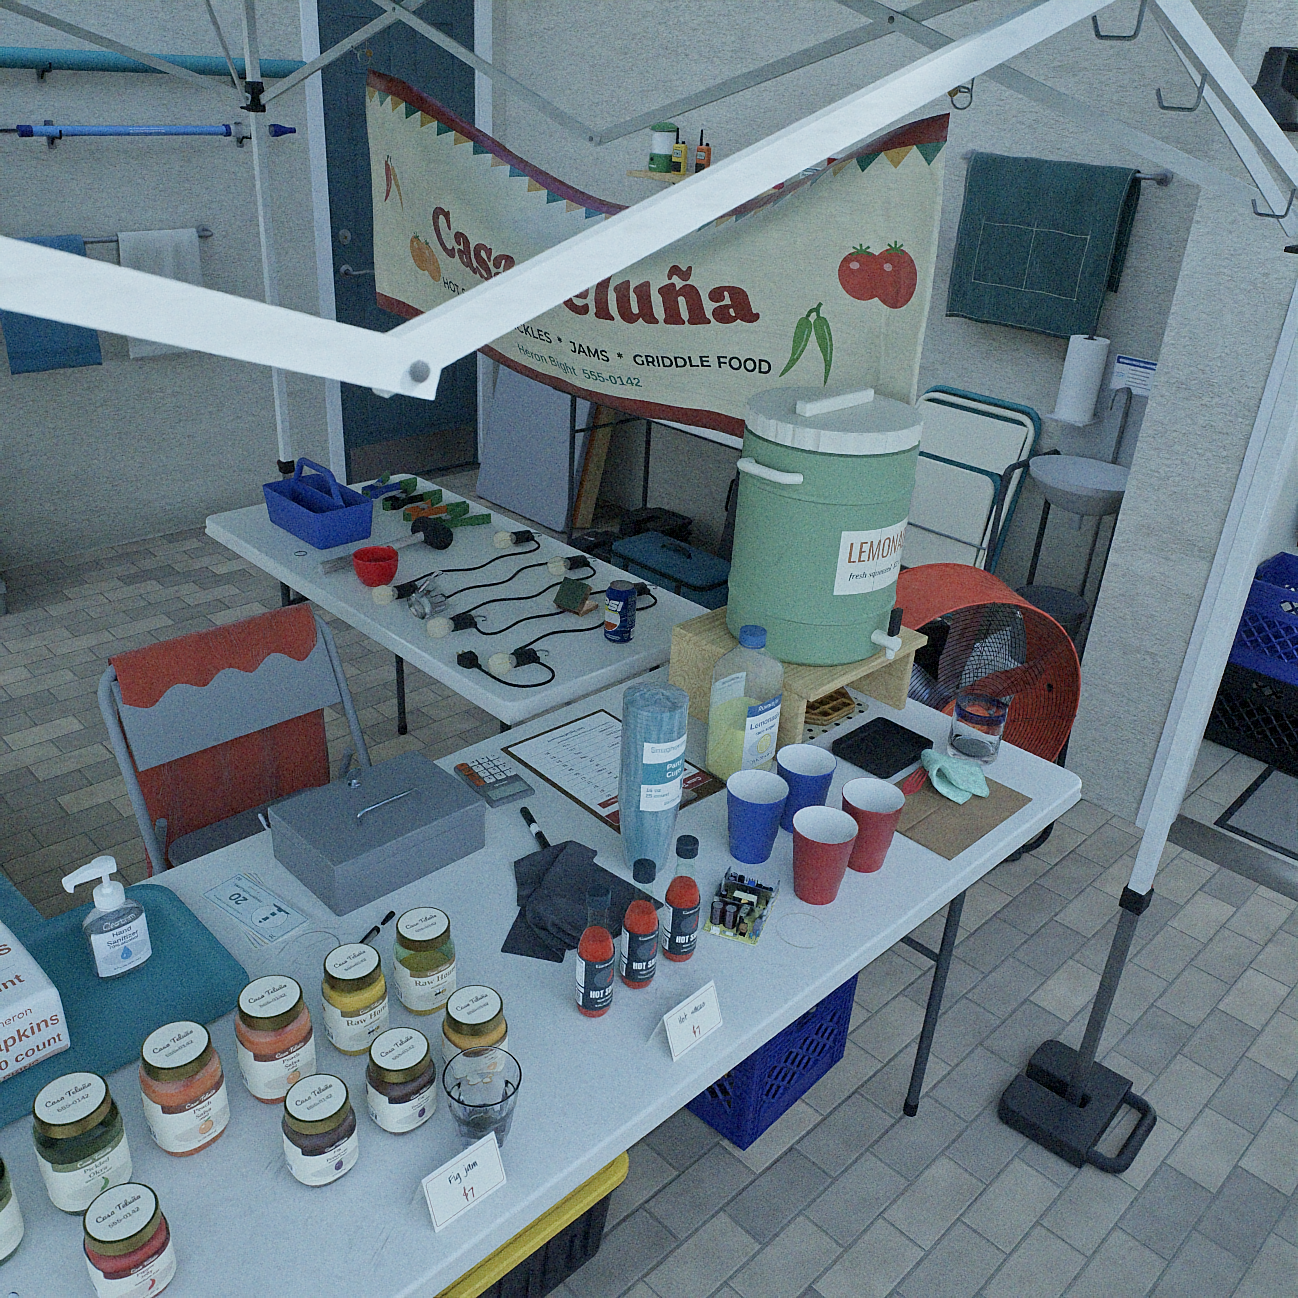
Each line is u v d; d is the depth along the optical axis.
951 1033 2.457
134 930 1.425
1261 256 2.583
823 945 1.576
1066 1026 2.493
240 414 4.717
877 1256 1.979
